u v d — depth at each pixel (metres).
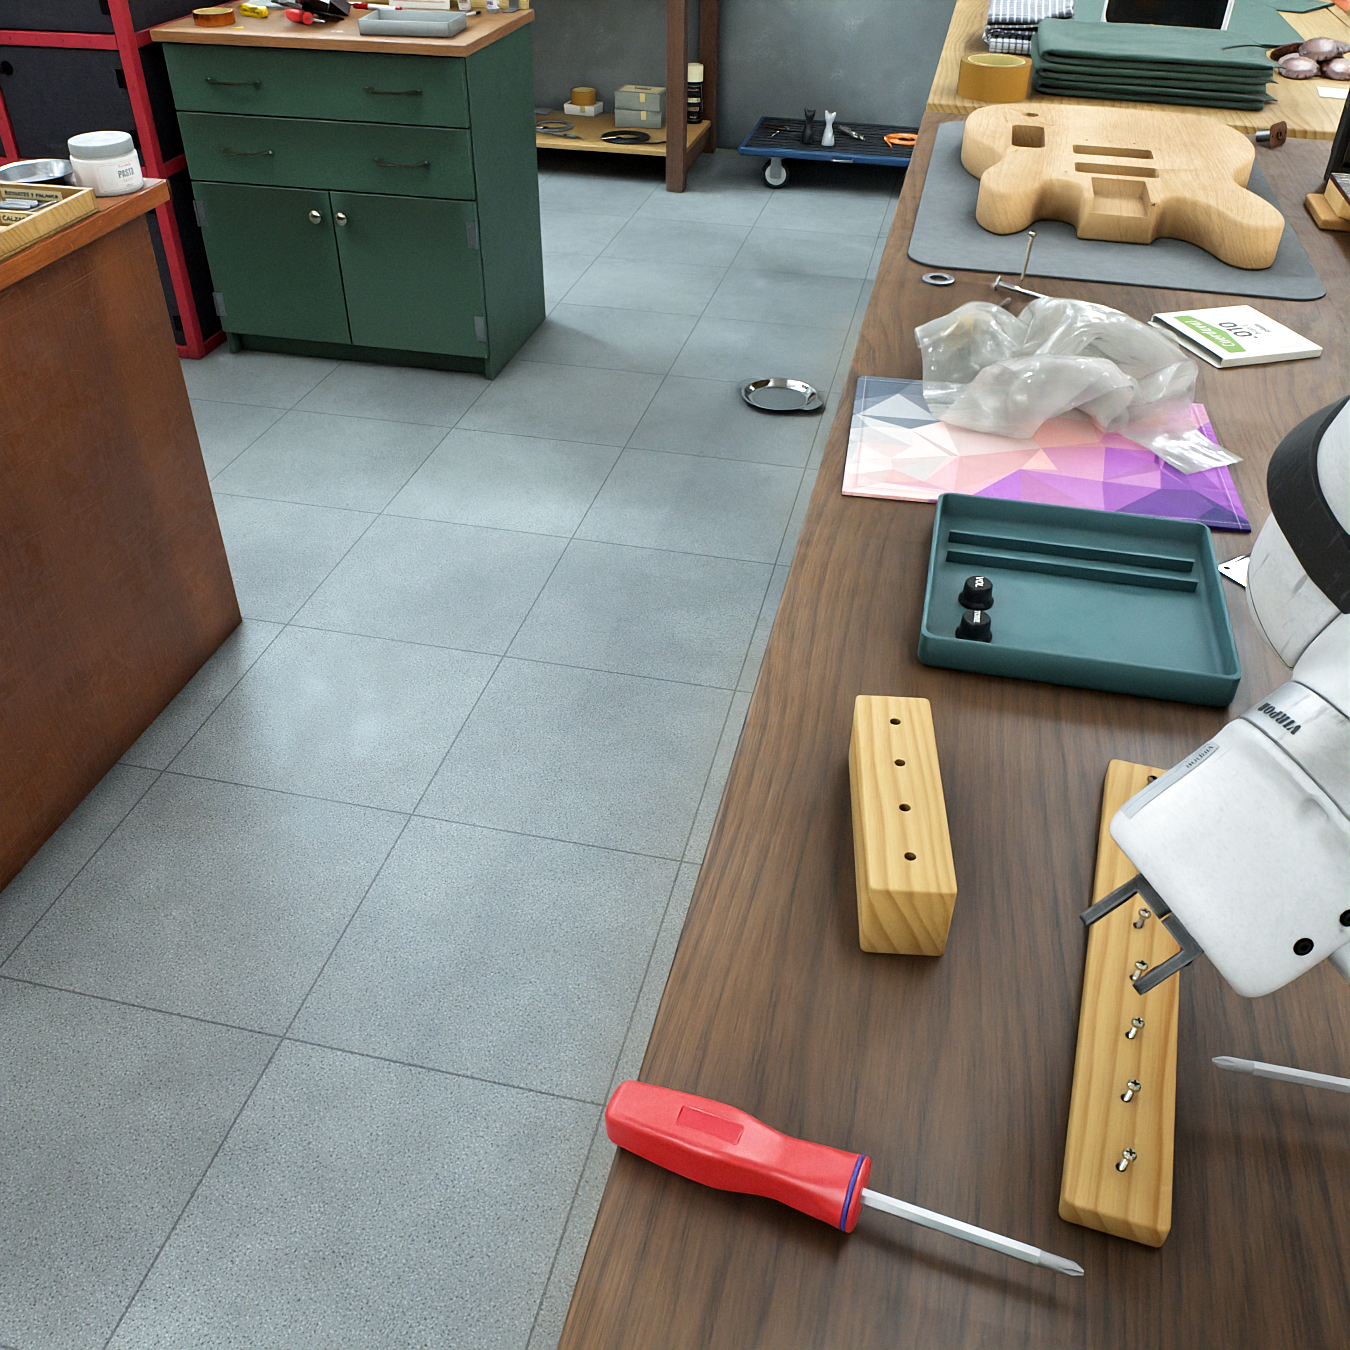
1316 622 0.391
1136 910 0.539
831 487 0.865
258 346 3.154
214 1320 1.231
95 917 1.650
